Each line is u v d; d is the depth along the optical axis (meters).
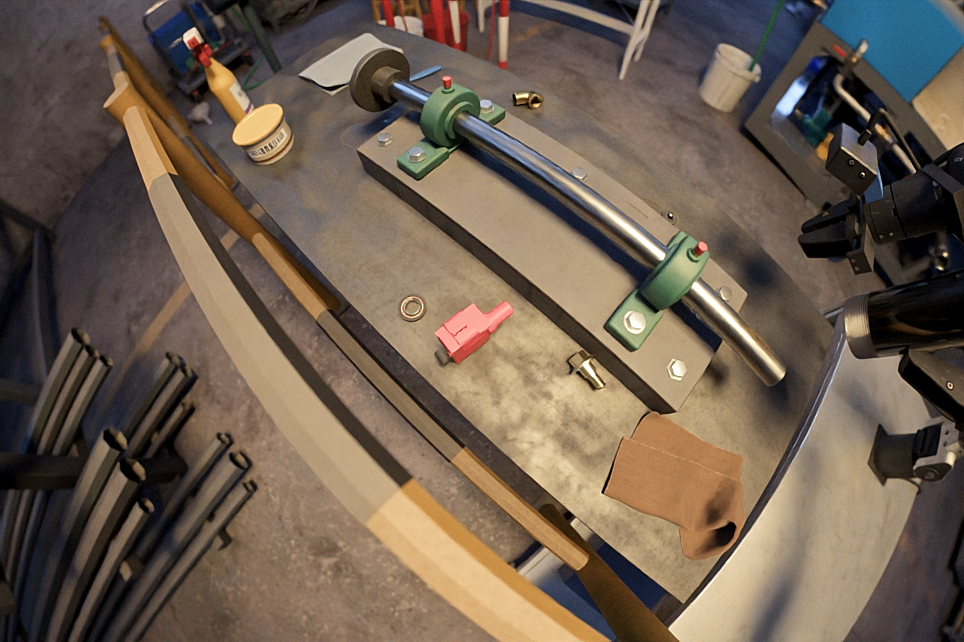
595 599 0.447
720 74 1.385
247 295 0.214
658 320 0.334
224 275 0.211
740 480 0.352
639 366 0.339
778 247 1.348
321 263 0.428
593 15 1.540
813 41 0.768
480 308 0.409
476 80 0.516
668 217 0.433
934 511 0.924
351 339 0.665
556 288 0.361
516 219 0.382
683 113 1.566
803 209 1.417
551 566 0.921
